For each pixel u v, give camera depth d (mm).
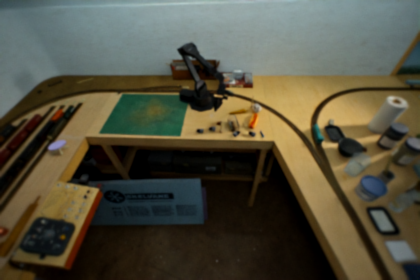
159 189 1699
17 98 1707
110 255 1847
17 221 1034
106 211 1889
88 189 1205
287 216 2015
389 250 876
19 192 1145
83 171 1825
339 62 1709
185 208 1849
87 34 1677
